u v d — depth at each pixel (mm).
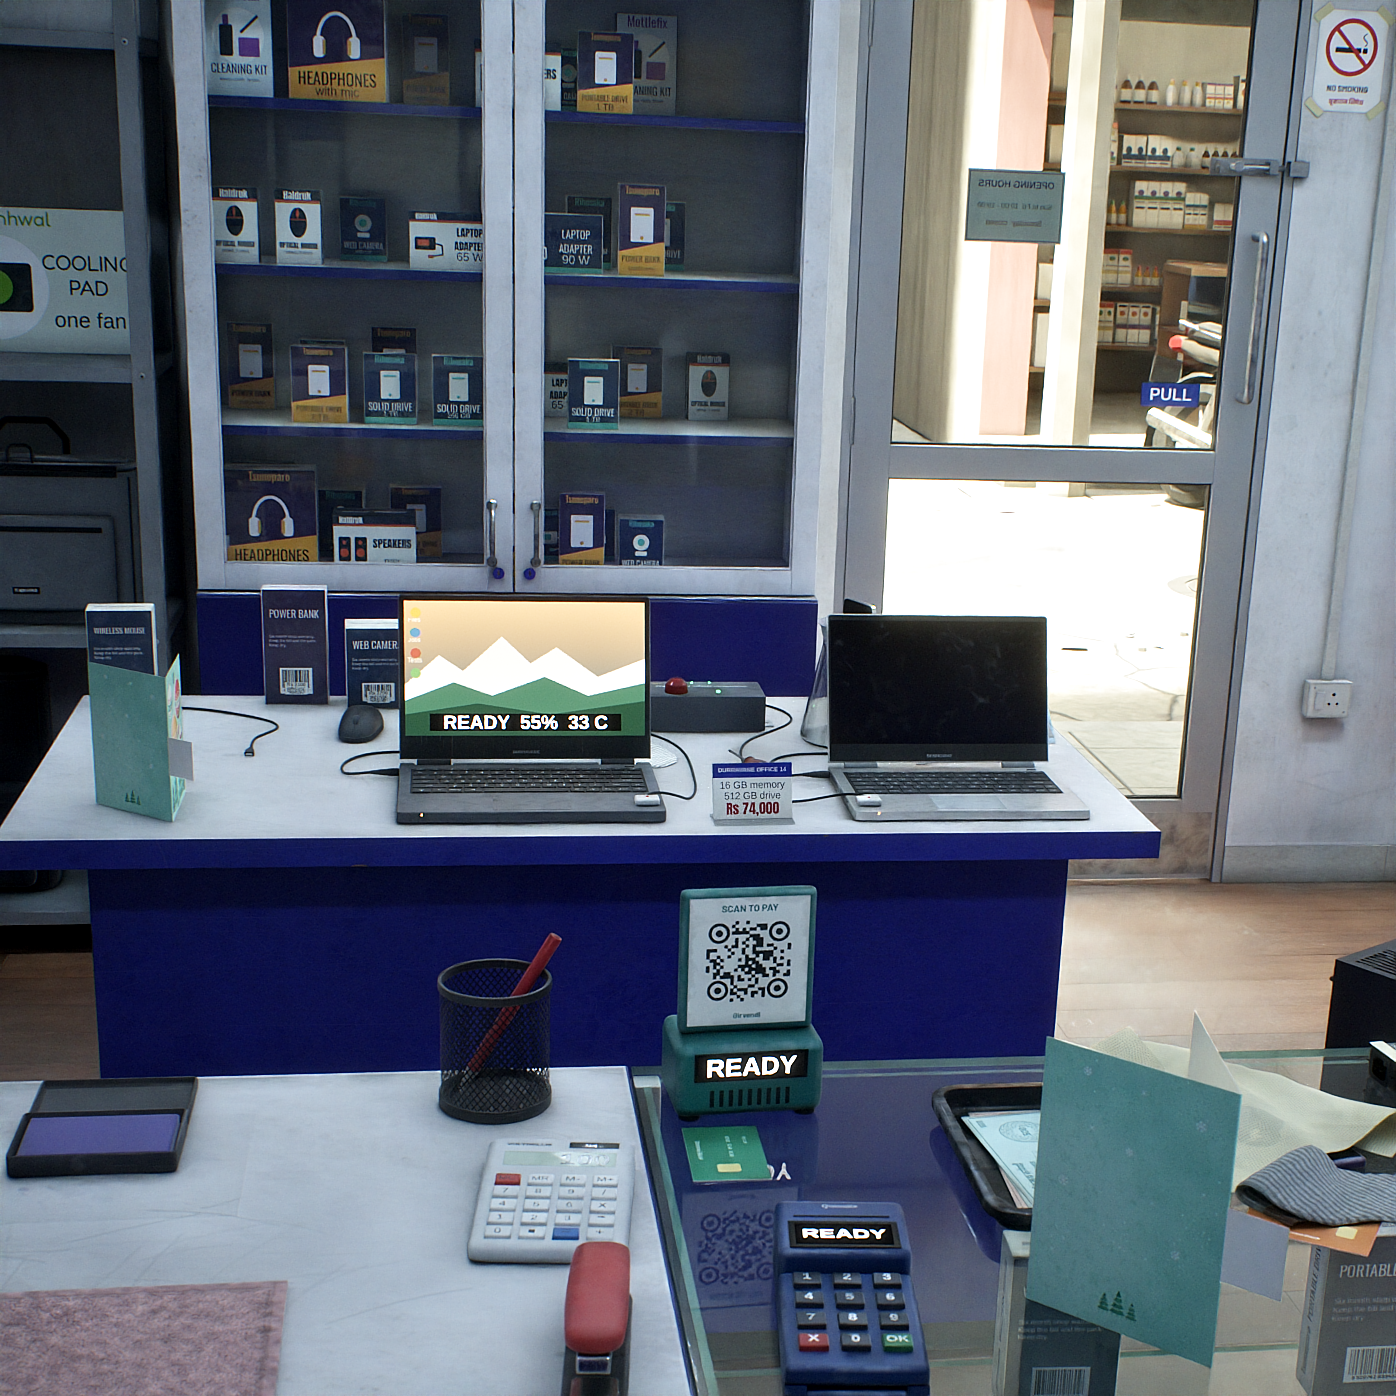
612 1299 1234
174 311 4387
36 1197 1446
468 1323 1316
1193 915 4923
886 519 4778
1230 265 4726
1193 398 4811
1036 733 2983
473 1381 1255
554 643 2875
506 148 4053
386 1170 1505
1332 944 4777
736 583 4378
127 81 3895
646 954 2799
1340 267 4743
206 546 4188
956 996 2888
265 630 3143
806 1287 1313
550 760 2957
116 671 2608
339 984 2745
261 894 2693
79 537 4189
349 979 2745
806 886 1591
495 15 3979
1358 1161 1570
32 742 4357
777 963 1599
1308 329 4775
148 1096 1596
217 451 4137
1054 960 2895
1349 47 4599
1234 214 4699
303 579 4237
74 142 4261
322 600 3143
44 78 4218
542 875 2744
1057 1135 1331
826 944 2835
